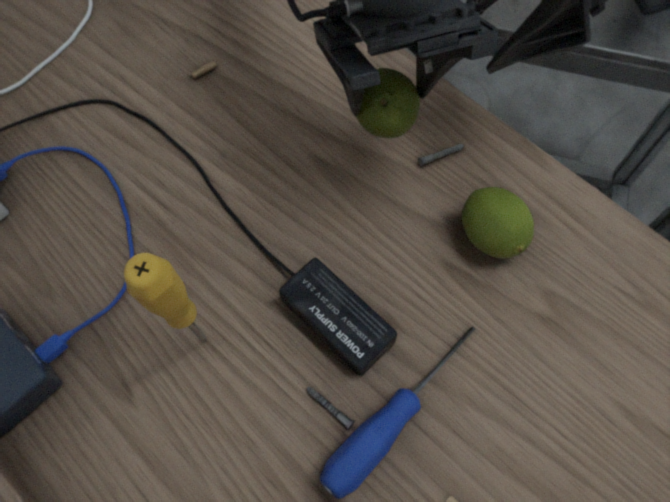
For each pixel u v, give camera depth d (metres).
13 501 0.475
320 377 0.538
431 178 0.616
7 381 0.503
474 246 0.585
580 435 0.513
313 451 0.513
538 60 0.788
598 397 0.525
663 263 0.573
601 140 1.636
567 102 1.688
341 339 0.520
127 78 0.677
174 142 0.637
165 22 0.709
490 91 1.710
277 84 0.669
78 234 0.601
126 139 0.644
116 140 0.644
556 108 1.681
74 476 0.510
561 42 0.489
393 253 0.584
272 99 0.661
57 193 0.620
